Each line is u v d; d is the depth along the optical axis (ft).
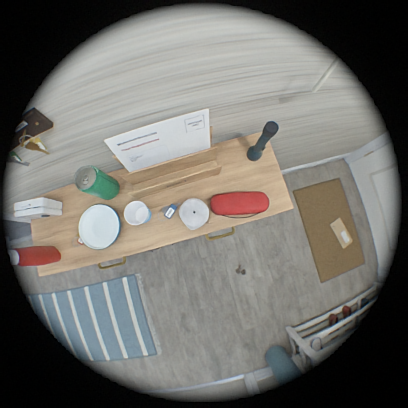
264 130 1.233
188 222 1.351
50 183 1.600
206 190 1.628
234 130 1.681
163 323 3.813
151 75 0.857
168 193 1.624
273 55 0.901
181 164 1.500
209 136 1.412
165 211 1.589
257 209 1.474
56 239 1.553
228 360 3.662
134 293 3.916
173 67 0.846
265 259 4.047
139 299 3.894
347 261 4.009
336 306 3.836
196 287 3.950
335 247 4.071
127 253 1.536
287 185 4.335
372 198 3.891
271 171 1.657
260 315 3.837
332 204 4.246
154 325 3.804
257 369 3.610
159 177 1.621
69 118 0.944
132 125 1.206
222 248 4.091
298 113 1.643
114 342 3.714
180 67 0.858
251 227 4.169
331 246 4.076
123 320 3.808
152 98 1.018
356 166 4.165
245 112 1.428
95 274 3.988
